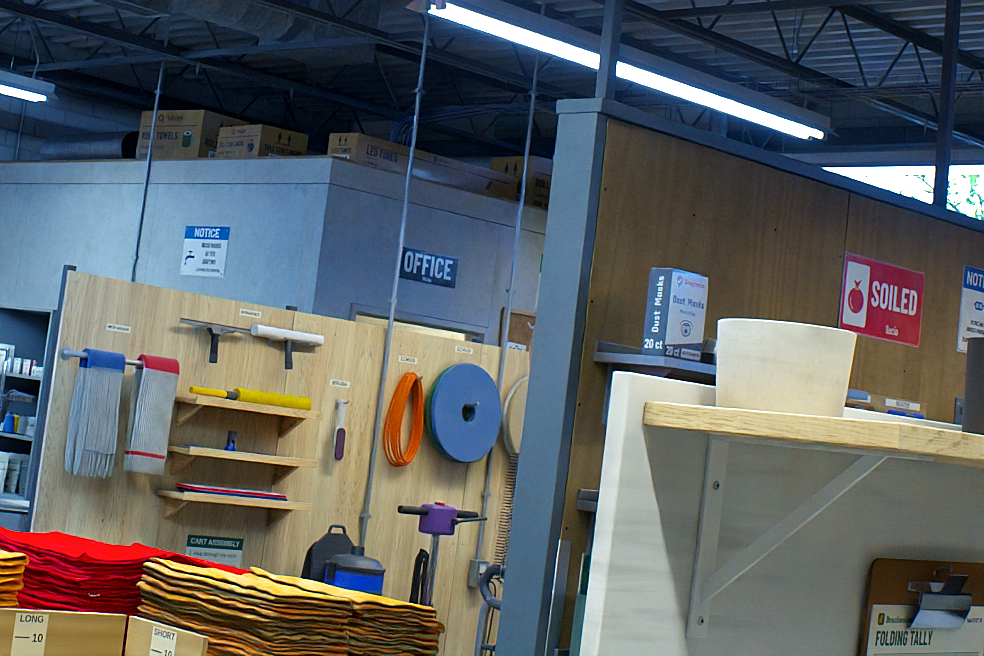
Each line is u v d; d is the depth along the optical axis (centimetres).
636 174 528.3
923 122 875.1
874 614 166.7
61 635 338.9
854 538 166.7
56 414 691.4
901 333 615.0
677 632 149.6
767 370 144.7
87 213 1066.3
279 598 342.4
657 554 148.3
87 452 683.9
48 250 1087.2
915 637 171.3
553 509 499.8
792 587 160.2
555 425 505.2
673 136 541.5
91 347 703.1
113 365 694.1
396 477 800.5
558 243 518.7
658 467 148.8
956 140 984.8
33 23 1093.2
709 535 151.9
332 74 1179.2
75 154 1120.2
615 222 521.4
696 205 545.5
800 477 161.5
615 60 532.5
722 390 147.9
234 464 744.2
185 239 994.9
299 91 1018.3
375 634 357.0
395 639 360.1
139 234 1026.0
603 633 143.7
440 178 991.8
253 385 752.5
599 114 519.1
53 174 1099.9
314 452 771.5
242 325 750.4
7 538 391.5
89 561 370.5
